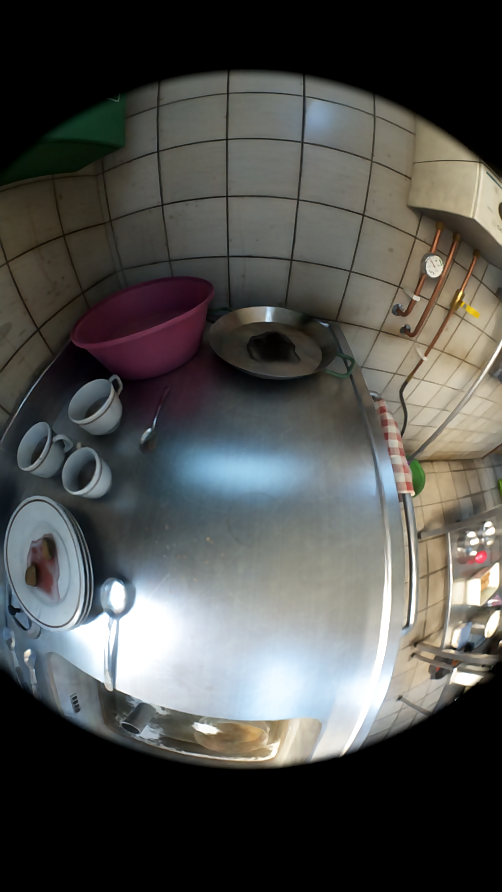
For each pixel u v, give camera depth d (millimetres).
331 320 491
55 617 87
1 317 133
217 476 243
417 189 122
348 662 98
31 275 160
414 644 408
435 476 1097
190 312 264
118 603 139
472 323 343
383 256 311
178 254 372
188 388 328
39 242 139
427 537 851
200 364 364
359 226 269
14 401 195
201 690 81
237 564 183
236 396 319
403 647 426
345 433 281
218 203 270
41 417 249
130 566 171
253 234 330
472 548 507
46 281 200
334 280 396
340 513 214
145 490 228
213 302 485
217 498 227
